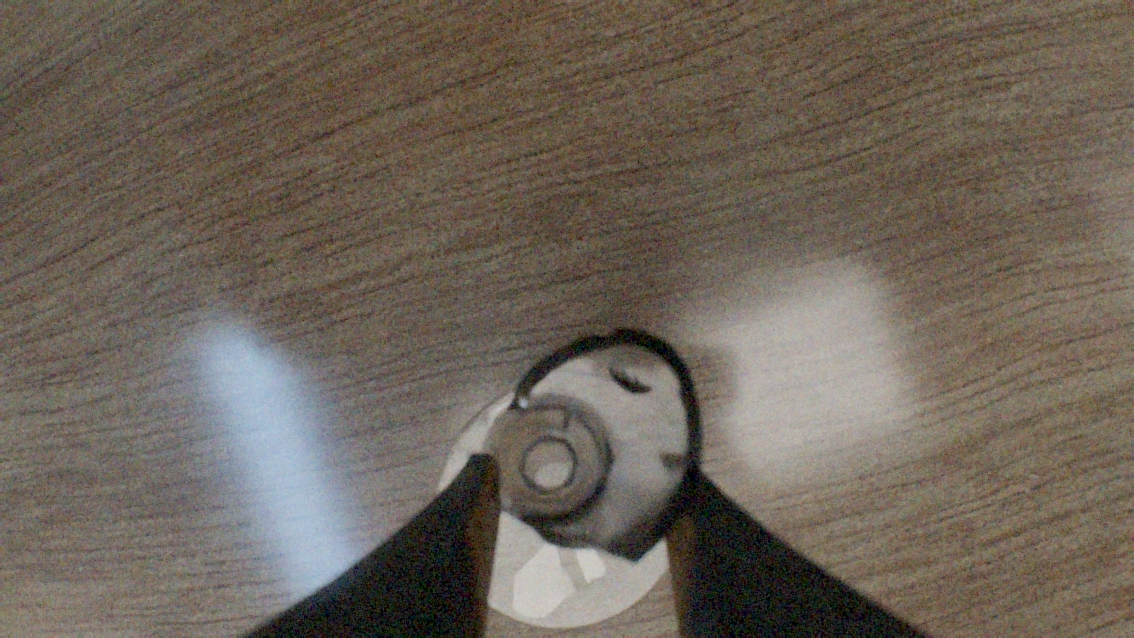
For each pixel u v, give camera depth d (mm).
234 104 278
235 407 282
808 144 257
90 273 287
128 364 286
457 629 88
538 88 266
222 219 280
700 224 262
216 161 280
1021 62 248
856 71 254
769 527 263
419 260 272
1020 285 251
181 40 280
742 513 100
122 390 287
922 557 257
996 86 249
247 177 278
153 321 285
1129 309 246
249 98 277
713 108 260
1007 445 253
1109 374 248
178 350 284
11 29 289
